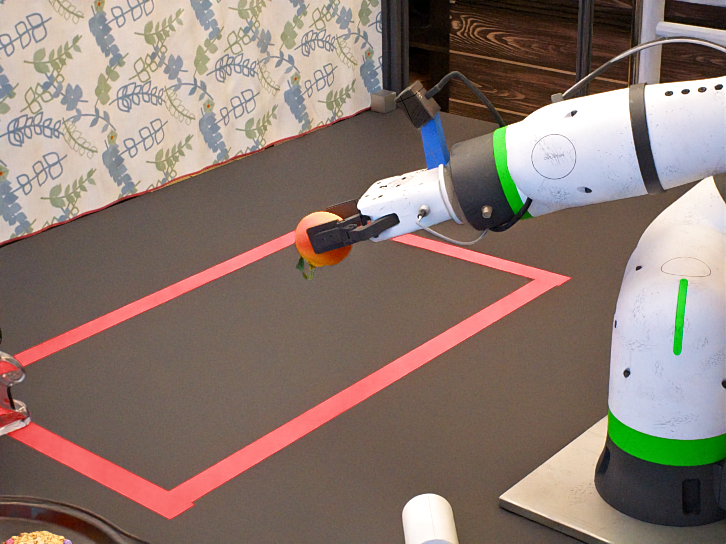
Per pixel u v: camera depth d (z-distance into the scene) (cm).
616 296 192.2
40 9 209.2
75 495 148.1
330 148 255.6
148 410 165.0
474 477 149.6
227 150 248.9
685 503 138.8
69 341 182.8
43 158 217.1
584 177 128.8
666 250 139.7
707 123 124.5
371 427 160.1
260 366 175.0
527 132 130.5
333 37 263.9
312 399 166.7
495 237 213.4
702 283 131.7
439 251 208.6
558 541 138.3
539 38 426.9
